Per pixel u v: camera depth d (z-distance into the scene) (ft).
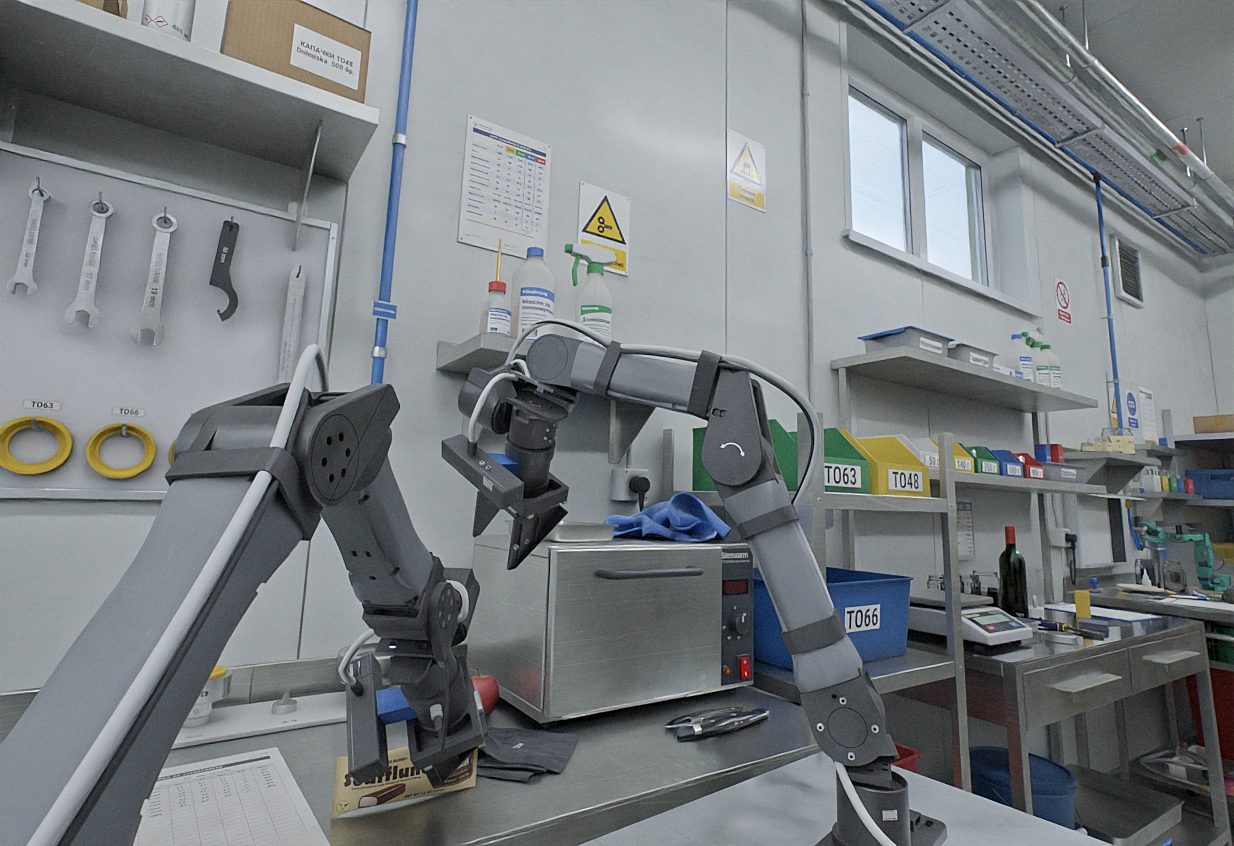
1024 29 7.216
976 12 7.510
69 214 3.186
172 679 0.960
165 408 3.317
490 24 4.723
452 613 1.995
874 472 4.481
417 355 4.142
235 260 3.574
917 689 5.469
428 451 4.113
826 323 6.589
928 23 7.505
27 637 2.966
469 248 4.430
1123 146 9.940
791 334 6.256
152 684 0.855
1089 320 10.580
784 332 6.200
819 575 2.139
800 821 2.052
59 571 3.050
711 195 5.843
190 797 2.312
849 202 7.051
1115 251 11.410
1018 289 9.523
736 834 1.958
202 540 1.073
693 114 5.830
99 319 3.149
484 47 4.673
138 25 2.805
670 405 2.250
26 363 3.035
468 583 2.239
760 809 2.123
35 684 2.964
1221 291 14.183
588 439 4.806
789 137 6.593
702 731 3.002
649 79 5.569
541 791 2.441
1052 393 7.493
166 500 1.132
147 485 3.240
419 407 4.112
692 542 3.851
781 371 6.112
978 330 8.405
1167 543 10.713
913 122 8.815
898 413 7.144
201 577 0.953
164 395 3.321
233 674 3.298
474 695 2.291
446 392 4.224
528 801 2.357
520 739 2.943
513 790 2.442
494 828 2.157
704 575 3.609
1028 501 8.659
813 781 2.354
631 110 5.411
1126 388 11.144
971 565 7.658
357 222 4.017
